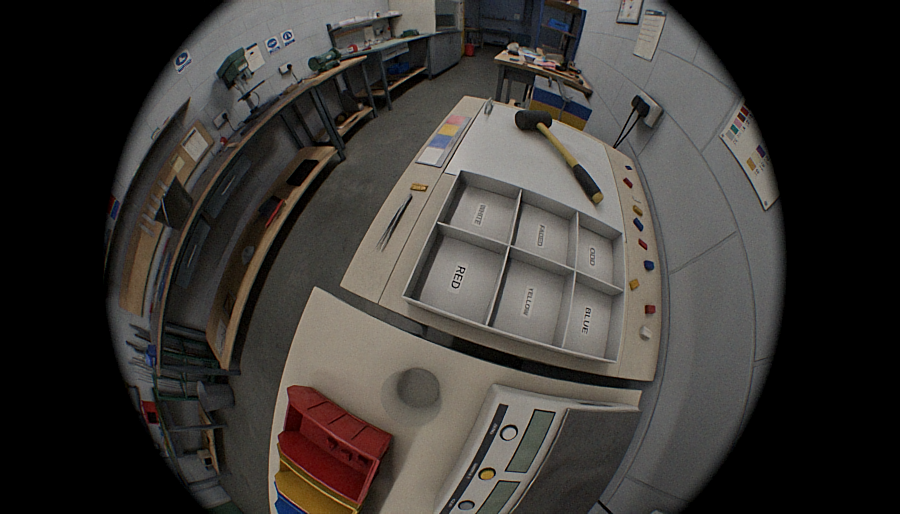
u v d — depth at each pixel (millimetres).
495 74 2646
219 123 571
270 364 995
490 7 2830
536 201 324
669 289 245
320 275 1244
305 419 207
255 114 717
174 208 317
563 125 469
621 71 360
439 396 237
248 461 549
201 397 497
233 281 1072
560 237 315
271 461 157
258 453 639
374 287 296
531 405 179
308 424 204
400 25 1518
